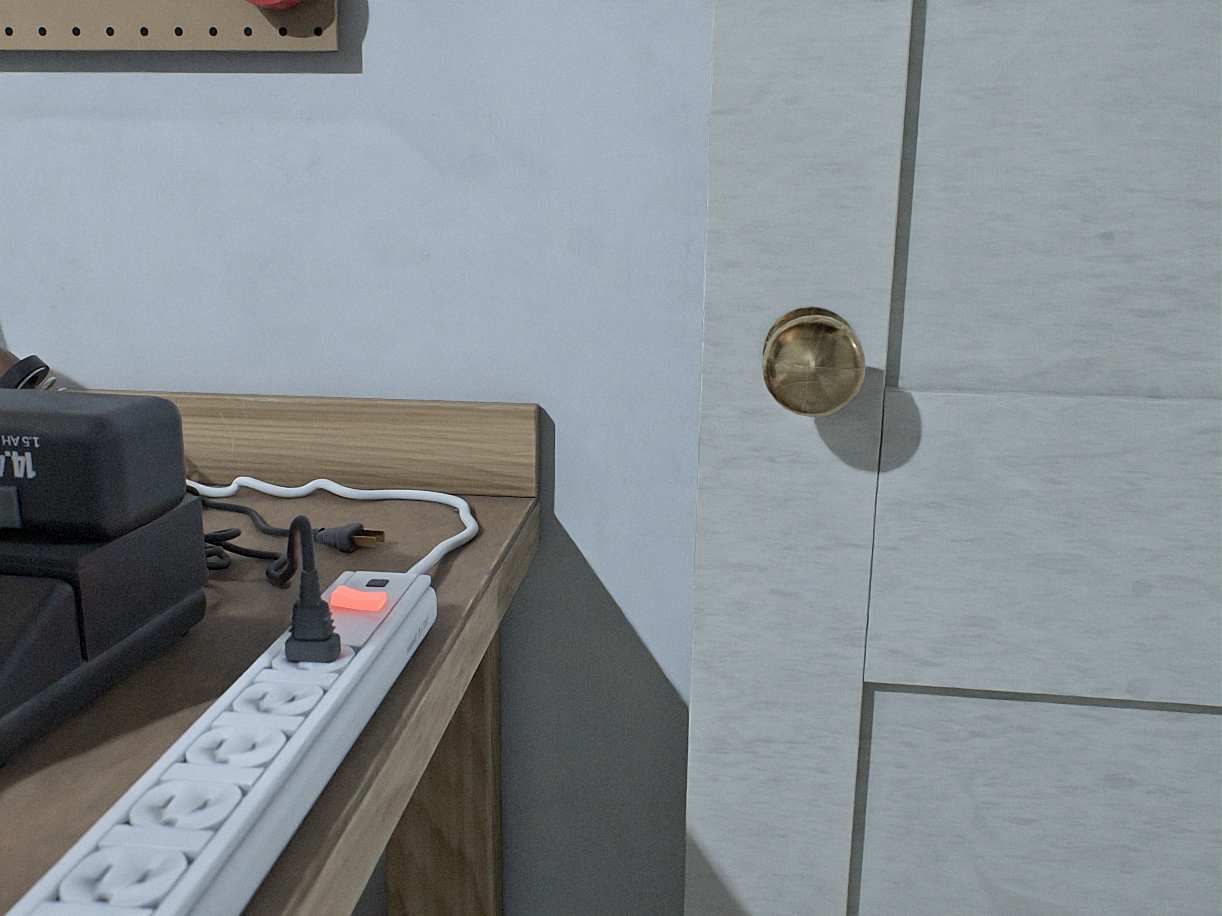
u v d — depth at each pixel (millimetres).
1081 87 602
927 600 665
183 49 796
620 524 871
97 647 501
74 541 508
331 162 828
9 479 499
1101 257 620
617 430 854
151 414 522
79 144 844
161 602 551
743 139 618
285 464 864
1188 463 626
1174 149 602
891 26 594
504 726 922
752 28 604
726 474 663
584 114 802
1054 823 701
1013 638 663
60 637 475
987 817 707
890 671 678
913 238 631
